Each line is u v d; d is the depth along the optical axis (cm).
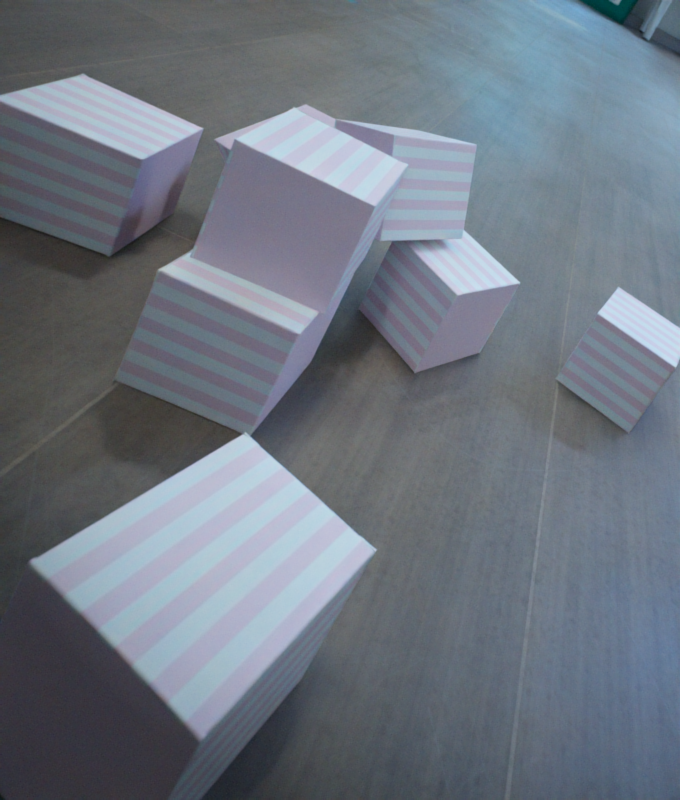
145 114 38.1
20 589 18.3
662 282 72.6
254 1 86.4
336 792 22.5
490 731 25.9
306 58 77.9
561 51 190.2
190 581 19.0
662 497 41.4
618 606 33.1
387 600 27.7
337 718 23.9
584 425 43.5
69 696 18.2
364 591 27.6
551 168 88.8
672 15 462.8
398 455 33.9
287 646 18.8
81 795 18.5
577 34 249.7
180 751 16.9
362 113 71.8
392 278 40.4
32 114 33.6
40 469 26.2
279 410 32.9
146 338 29.5
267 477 22.4
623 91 183.2
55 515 25.2
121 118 36.6
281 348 29.0
